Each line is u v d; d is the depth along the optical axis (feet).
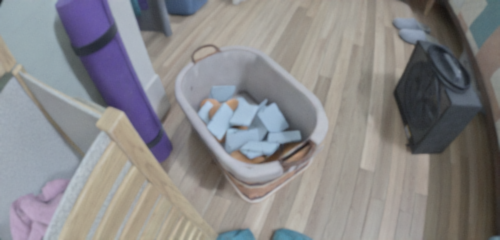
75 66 1.614
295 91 2.333
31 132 1.085
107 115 0.666
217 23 4.166
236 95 3.138
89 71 1.501
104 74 1.549
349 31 4.065
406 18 4.181
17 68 0.869
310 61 3.577
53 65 1.383
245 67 2.809
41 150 1.192
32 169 1.121
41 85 0.783
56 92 0.754
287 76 2.370
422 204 2.326
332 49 3.752
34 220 0.777
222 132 2.491
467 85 1.970
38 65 1.236
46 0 1.089
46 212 0.813
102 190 0.656
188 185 2.526
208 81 2.743
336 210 2.365
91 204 0.611
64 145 1.407
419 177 2.519
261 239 2.217
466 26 2.869
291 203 2.423
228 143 2.577
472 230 2.036
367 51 3.758
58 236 0.496
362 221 2.281
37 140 1.146
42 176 1.219
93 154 0.623
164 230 1.138
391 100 3.175
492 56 2.111
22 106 0.976
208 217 2.337
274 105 2.476
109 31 1.383
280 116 2.541
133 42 2.152
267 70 2.555
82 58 1.394
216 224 2.298
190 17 4.327
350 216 2.320
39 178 1.191
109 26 1.392
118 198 0.743
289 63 3.547
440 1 5.254
